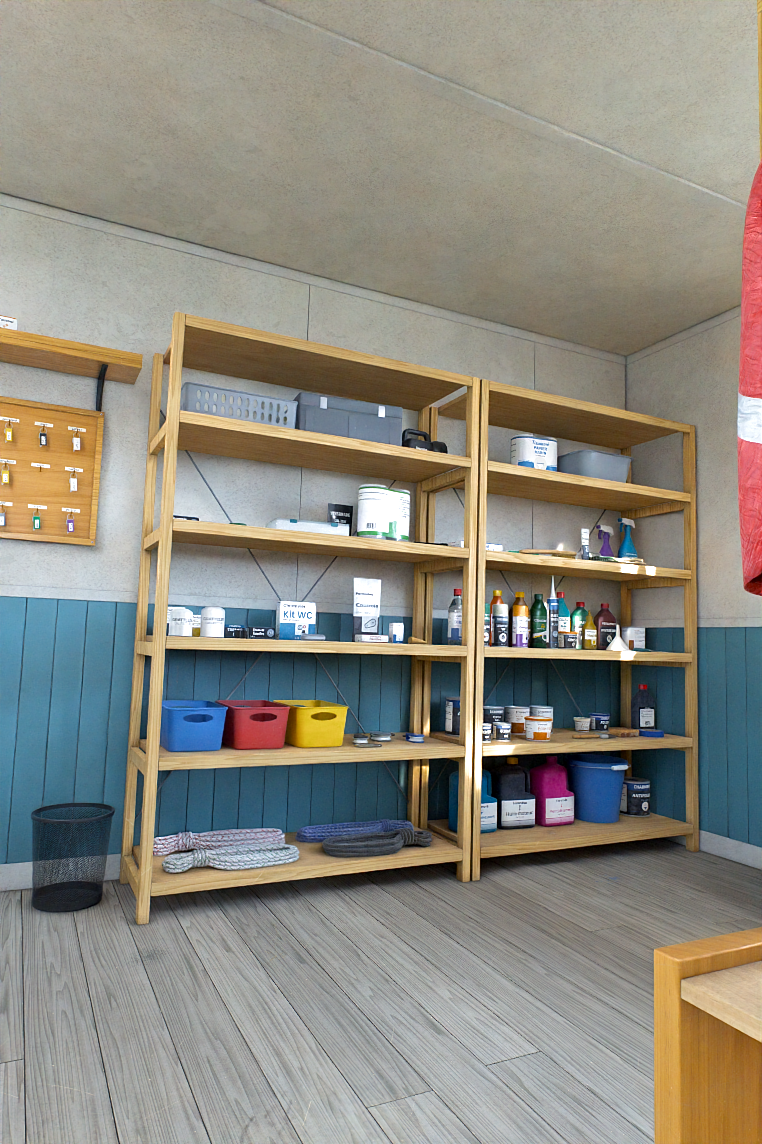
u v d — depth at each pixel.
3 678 2.566
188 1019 1.715
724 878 2.929
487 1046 1.641
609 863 3.083
